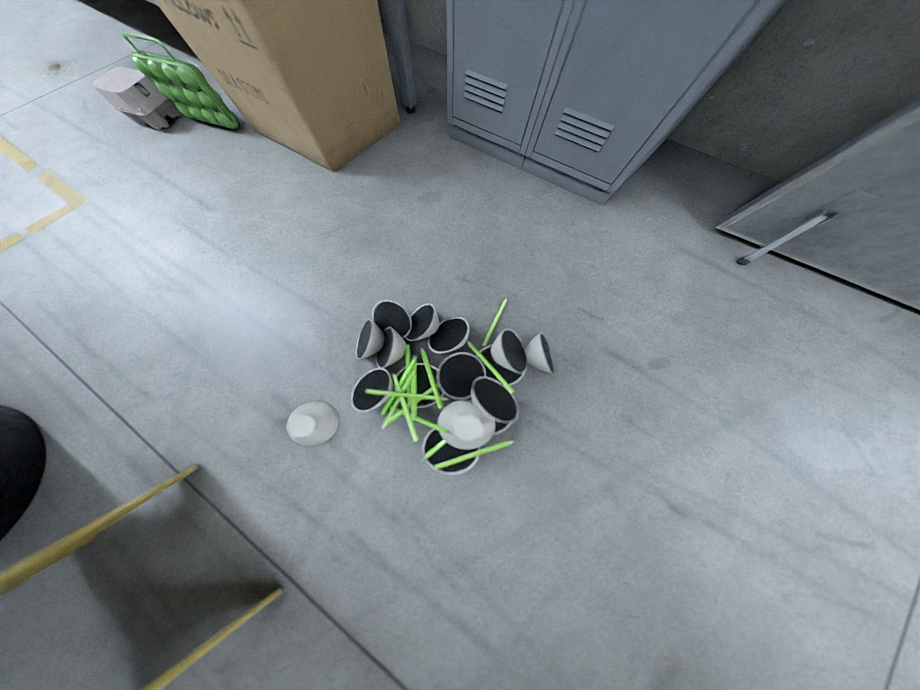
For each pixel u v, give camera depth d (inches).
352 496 18.99
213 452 20.06
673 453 19.61
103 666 16.21
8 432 19.21
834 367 21.50
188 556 17.96
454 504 18.74
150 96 29.20
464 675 15.86
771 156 26.67
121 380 21.95
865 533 17.86
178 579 17.56
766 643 16.14
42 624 16.90
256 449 20.09
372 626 16.64
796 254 23.48
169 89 28.27
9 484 18.11
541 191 27.89
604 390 21.16
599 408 20.71
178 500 19.05
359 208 27.48
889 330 22.45
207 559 17.89
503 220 26.73
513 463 19.54
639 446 19.79
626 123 19.85
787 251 23.66
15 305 24.35
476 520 18.41
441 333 21.38
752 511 18.36
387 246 25.91
